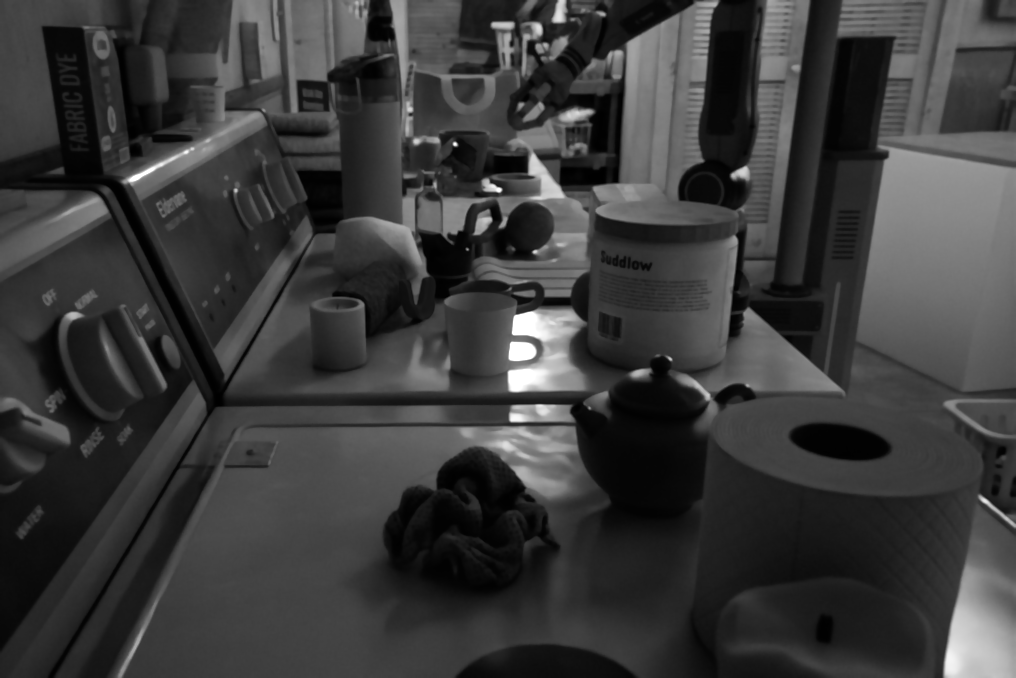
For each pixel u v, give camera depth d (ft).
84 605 1.695
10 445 1.517
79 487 1.795
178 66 4.199
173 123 4.244
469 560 1.629
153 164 2.844
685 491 1.819
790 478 1.318
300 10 11.631
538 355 3.043
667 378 1.868
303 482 2.040
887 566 1.306
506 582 1.660
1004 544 1.826
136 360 1.969
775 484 1.323
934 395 11.210
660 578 1.695
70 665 1.574
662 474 1.792
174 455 2.253
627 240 2.804
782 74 16.536
